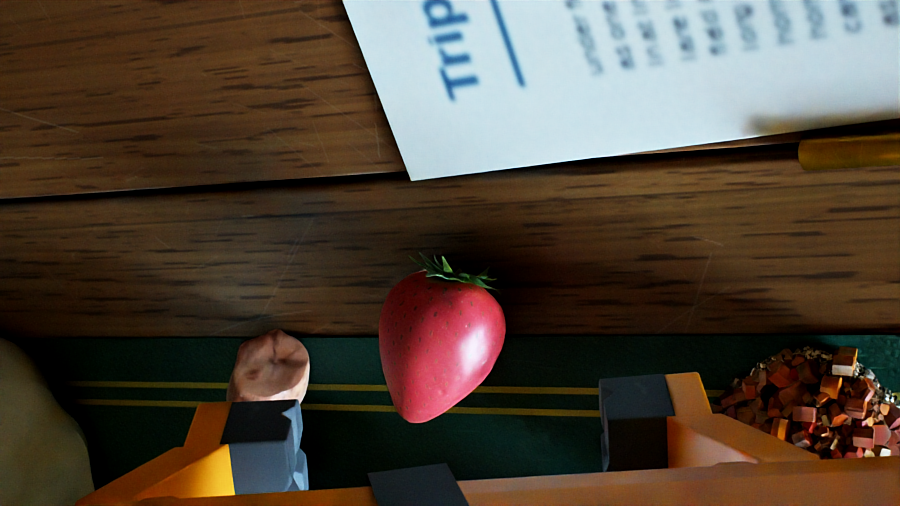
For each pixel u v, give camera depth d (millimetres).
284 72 310
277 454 232
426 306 296
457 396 301
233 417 239
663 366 302
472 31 285
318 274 332
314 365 345
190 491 225
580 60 277
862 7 250
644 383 240
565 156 288
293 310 341
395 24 292
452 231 310
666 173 281
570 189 292
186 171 335
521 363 318
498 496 192
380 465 351
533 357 315
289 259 334
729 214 280
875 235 269
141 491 216
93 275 365
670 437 229
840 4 251
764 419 280
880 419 274
